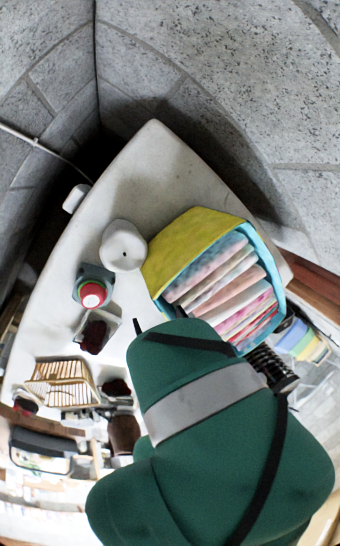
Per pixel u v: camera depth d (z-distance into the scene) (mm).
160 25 112
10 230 538
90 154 920
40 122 285
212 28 95
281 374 333
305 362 2835
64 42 124
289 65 97
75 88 287
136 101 369
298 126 172
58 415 508
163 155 298
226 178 497
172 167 312
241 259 261
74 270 333
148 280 258
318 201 277
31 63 118
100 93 399
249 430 55
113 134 766
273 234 613
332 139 146
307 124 158
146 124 272
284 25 51
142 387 98
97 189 292
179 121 361
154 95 306
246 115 222
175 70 203
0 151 227
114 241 267
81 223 304
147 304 412
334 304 1053
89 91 357
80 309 368
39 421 510
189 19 90
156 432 71
